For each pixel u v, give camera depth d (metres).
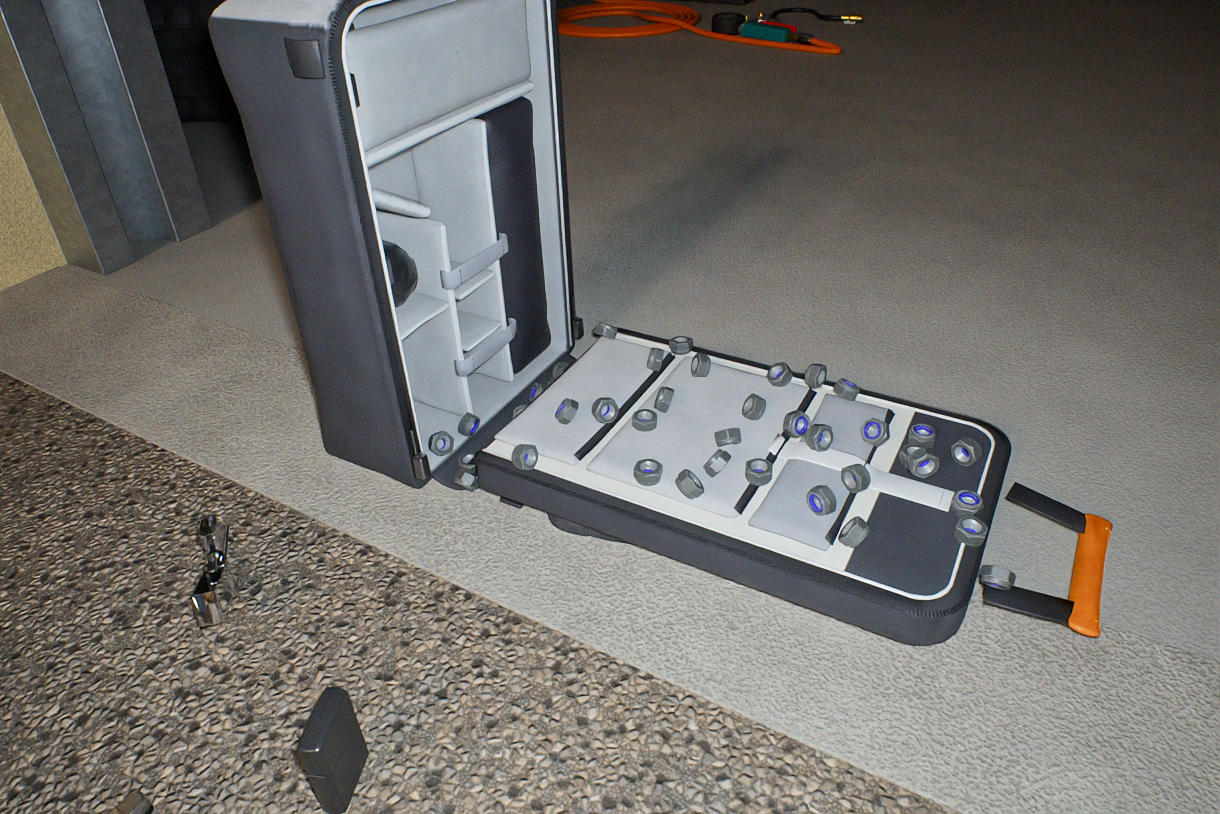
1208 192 1.034
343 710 0.411
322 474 0.637
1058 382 0.707
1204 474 0.605
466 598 0.535
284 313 0.852
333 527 0.591
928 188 1.067
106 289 0.908
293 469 0.643
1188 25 1.800
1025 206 1.012
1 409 0.728
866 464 0.552
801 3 2.087
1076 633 0.492
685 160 1.178
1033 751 0.432
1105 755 0.428
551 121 0.641
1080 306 0.810
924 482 0.542
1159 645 0.483
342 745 0.412
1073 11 1.938
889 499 0.530
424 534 0.580
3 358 0.796
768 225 0.988
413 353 0.655
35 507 0.619
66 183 0.878
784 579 0.493
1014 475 0.612
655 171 1.146
